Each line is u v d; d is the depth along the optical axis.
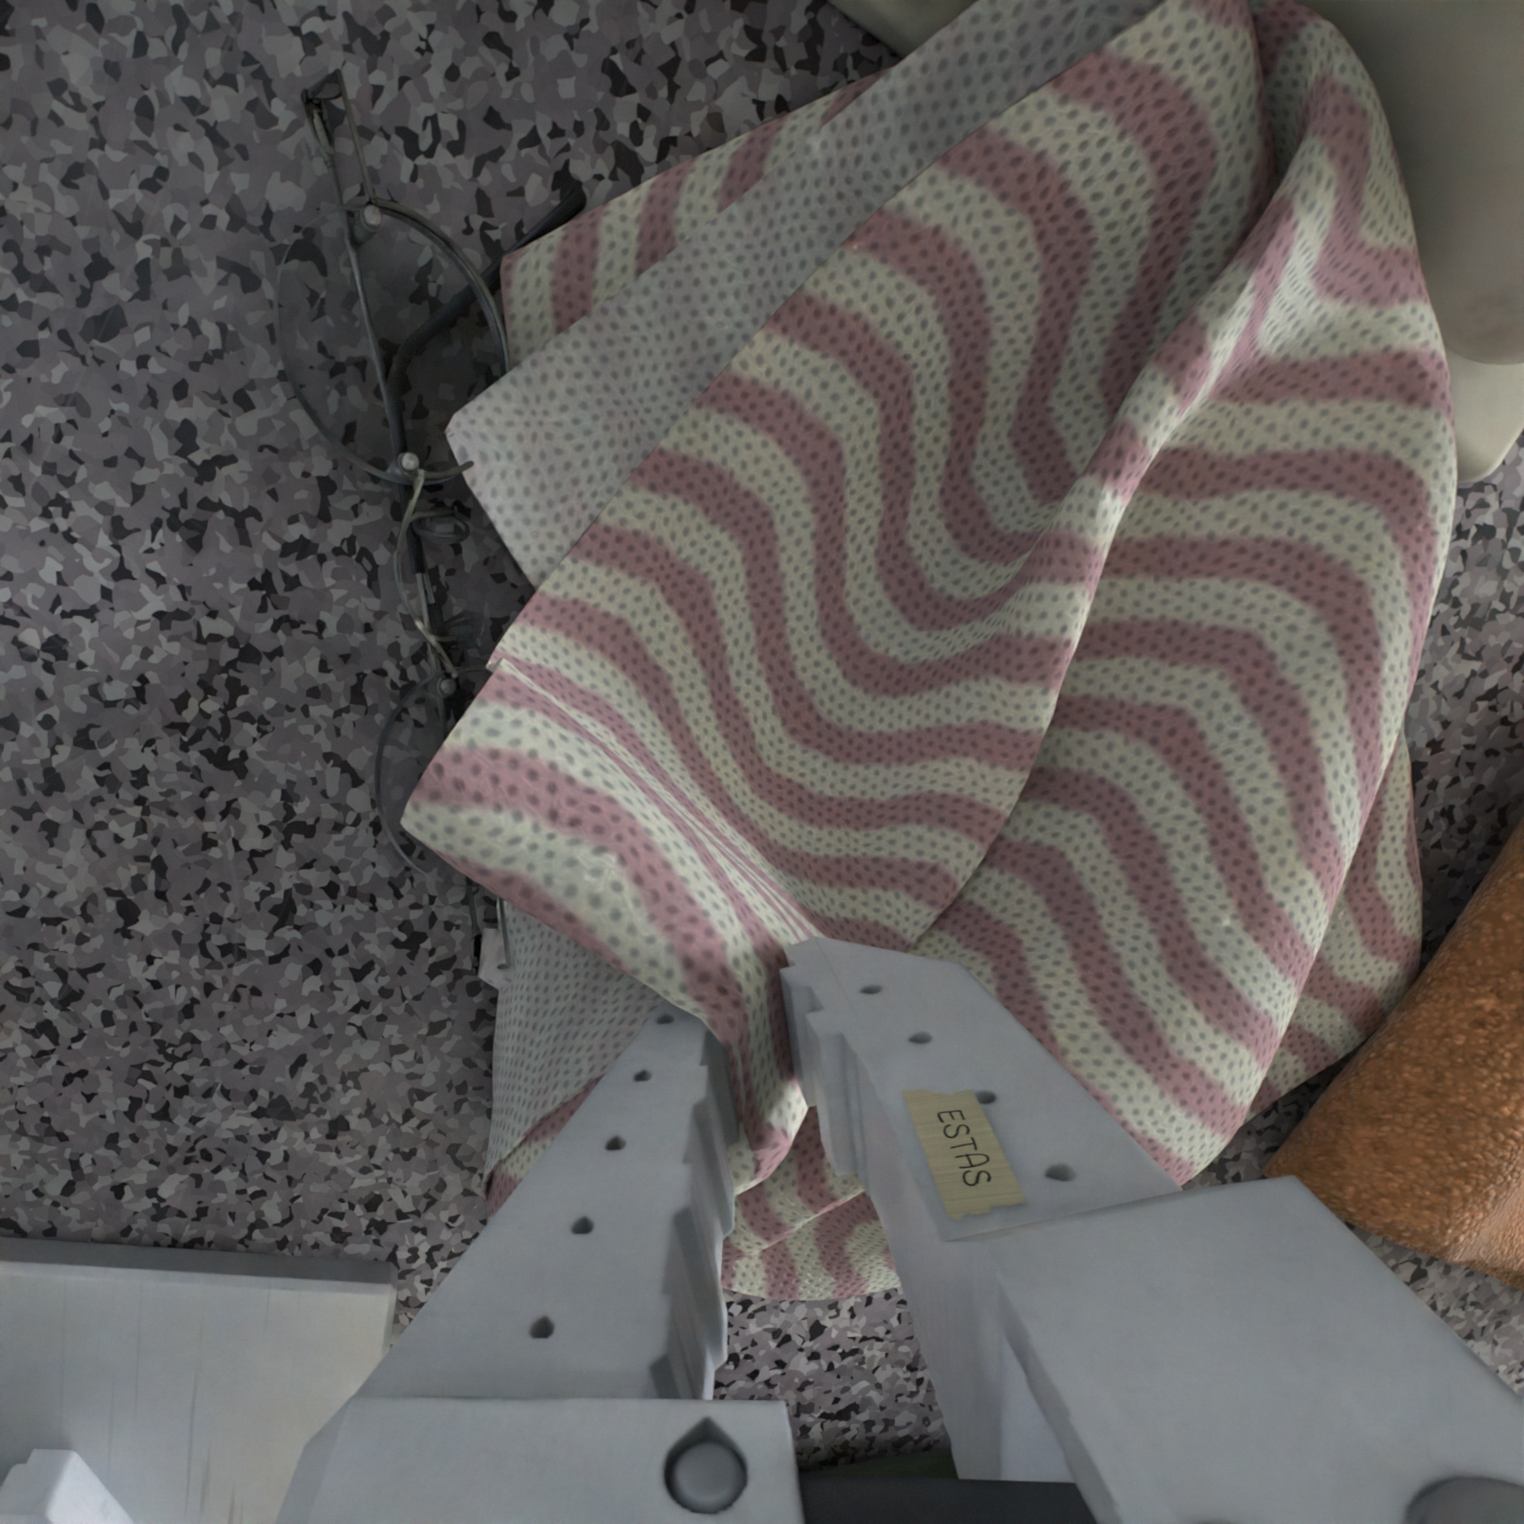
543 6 0.133
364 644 0.156
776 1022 0.107
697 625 0.156
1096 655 0.160
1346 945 0.194
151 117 0.131
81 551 0.147
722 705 0.159
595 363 0.139
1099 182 0.125
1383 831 0.187
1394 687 0.141
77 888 0.162
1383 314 0.129
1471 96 0.115
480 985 0.177
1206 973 0.140
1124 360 0.146
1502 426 0.162
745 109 0.140
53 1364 0.178
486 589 0.156
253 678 0.156
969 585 0.159
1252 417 0.140
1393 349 0.132
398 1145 0.185
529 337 0.142
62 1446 0.184
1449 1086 0.185
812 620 0.161
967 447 0.154
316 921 0.170
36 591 0.148
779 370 0.140
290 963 0.171
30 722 0.153
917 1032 0.087
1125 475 0.128
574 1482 0.051
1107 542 0.133
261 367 0.142
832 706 0.166
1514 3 0.104
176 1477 0.190
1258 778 0.144
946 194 0.128
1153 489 0.148
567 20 0.134
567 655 0.148
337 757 0.161
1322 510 0.141
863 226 0.131
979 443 0.154
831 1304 0.212
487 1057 0.182
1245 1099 0.143
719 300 0.141
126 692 0.154
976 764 0.154
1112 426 0.129
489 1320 0.070
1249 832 0.143
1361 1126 0.193
